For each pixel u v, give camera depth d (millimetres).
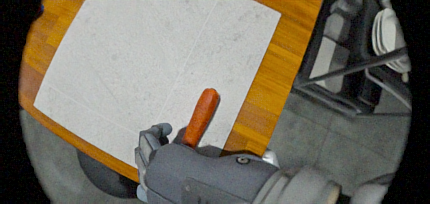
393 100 1033
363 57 451
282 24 275
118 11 263
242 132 256
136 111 249
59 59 251
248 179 86
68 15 262
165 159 106
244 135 256
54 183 887
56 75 248
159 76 255
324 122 995
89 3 262
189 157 105
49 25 259
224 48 264
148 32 261
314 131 987
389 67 484
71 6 264
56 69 249
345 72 523
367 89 786
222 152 252
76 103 246
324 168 968
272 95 263
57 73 249
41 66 252
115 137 244
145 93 252
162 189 104
